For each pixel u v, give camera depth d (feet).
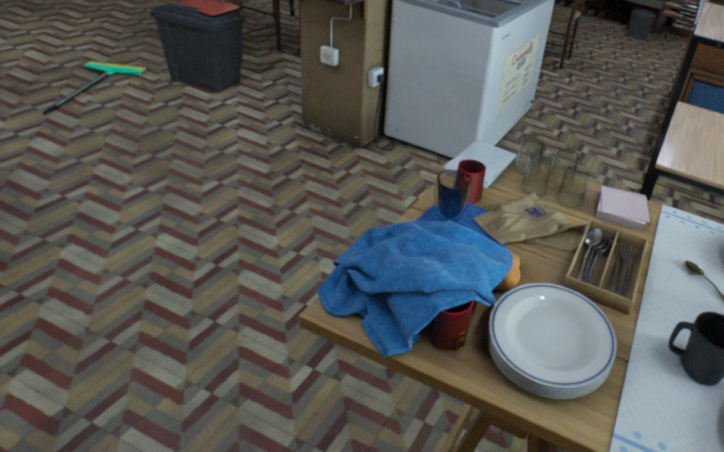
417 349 3.088
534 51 10.766
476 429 3.375
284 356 5.590
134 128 8.808
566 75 14.755
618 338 3.429
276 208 7.655
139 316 5.706
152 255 6.484
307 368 5.513
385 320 3.145
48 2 12.875
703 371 3.151
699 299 3.889
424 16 8.567
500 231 4.141
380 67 9.097
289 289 6.390
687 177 5.231
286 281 6.493
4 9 12.067
